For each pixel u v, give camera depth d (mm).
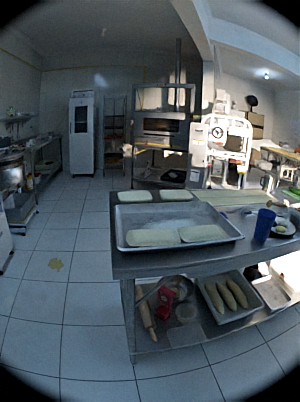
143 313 1021
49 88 3908
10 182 1934
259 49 2317
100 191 3508
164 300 986
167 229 697
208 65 3049
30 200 2379
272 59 2406
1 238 1494
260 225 647
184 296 1212
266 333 1026
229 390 657
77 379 732
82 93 3495
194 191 1113
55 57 3614
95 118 4327
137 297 1146
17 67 2432
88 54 3767
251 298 1093
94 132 4216
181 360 929
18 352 783
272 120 6475
